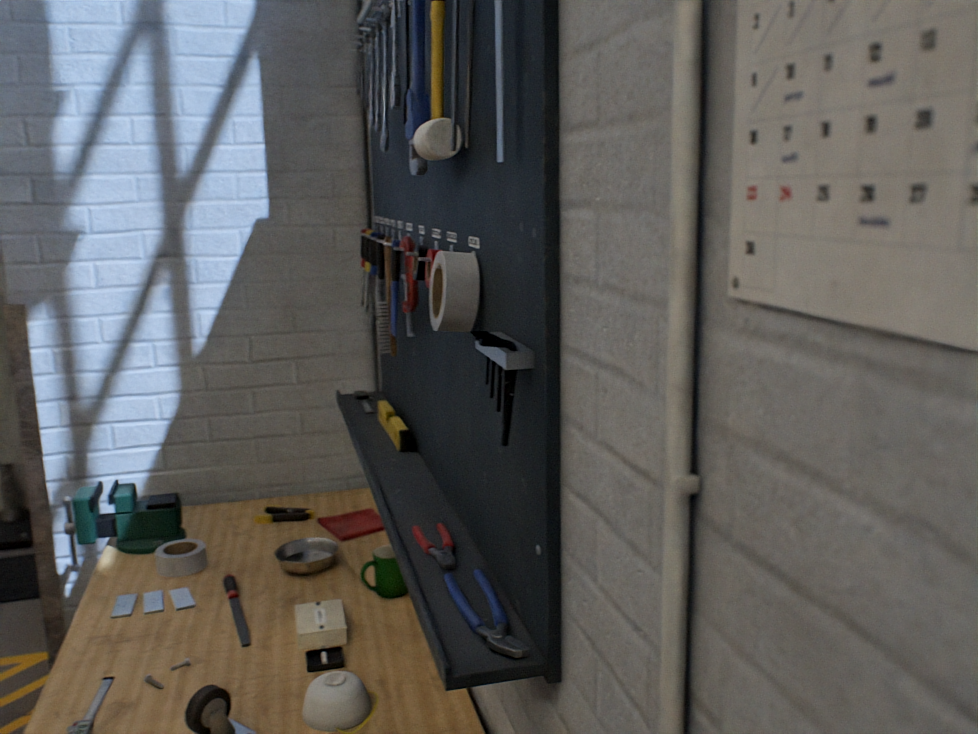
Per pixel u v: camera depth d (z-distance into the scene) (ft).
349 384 8.710
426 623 3.706
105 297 8.003
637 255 2.502
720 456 2.112
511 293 3.595
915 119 1.395
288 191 8.227
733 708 2.134
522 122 3.288
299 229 8.316
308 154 8.210
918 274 1.412
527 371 3.447
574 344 3.070
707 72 2.049
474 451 4.471
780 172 1.765
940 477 1.414
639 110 2.424
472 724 4.873
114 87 7.703
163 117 7.845
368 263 7.303
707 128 2.066
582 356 3.000
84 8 7.534
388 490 5.450
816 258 1.669
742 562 2.045
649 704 2.638
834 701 1.733
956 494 1.383
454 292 4.002
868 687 1.628
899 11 1.413
